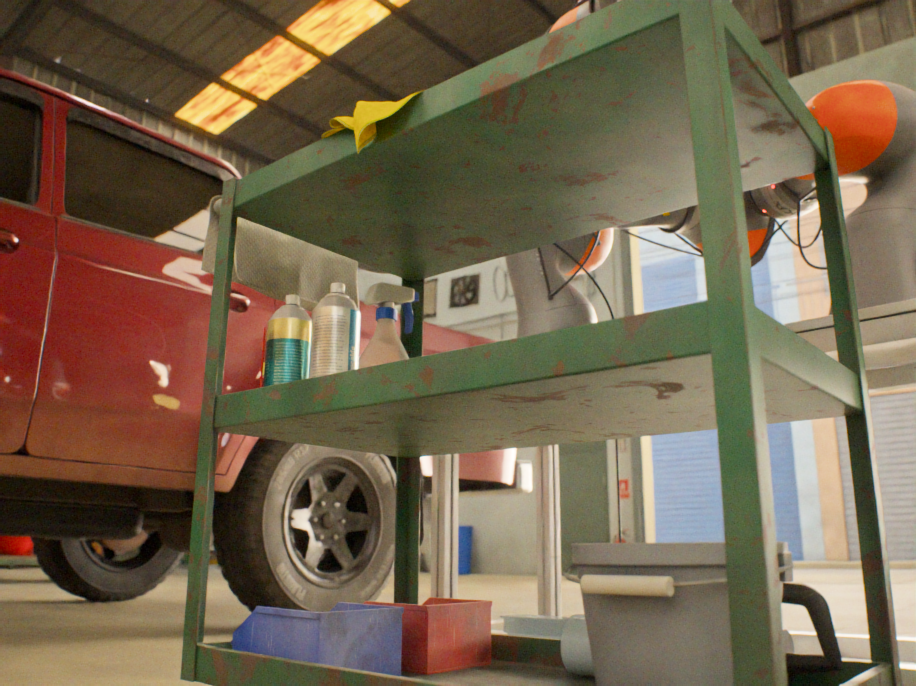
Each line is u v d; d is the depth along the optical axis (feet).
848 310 3.139
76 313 7.370
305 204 3.712
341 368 3.333
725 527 1.926
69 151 9.801
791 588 2.848
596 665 2.323
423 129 3.039
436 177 3.436
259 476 8.787
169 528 10.838
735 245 2.068
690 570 2.132
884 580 2.769
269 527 8.697
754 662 1.810
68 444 7.202
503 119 2.963
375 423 3.262
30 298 7.053
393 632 3.255
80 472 7.317
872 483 2.866
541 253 5.479
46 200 7.660
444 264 4.488
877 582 2.859
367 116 3.040
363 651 3.113
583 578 2.233
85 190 10.931
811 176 4.439
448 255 4.350
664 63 2.598
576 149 3.181
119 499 8.880
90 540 12.800
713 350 2.047
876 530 2.900
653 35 2.454
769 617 1.813
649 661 2.142
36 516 8.469
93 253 7.683
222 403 3.458
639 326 2.218
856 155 4.118
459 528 29.238
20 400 6.848
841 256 3.201
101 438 7.446
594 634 2.319
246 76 33.695
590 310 5.515
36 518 8.465
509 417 3.086
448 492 5.277
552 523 5.993
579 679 3.263
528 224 3.926
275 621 3.134
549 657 3.619
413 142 3.138
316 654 2.947
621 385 2.477
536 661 3.658
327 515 9.557
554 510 6.058
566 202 3.672
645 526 25.779
